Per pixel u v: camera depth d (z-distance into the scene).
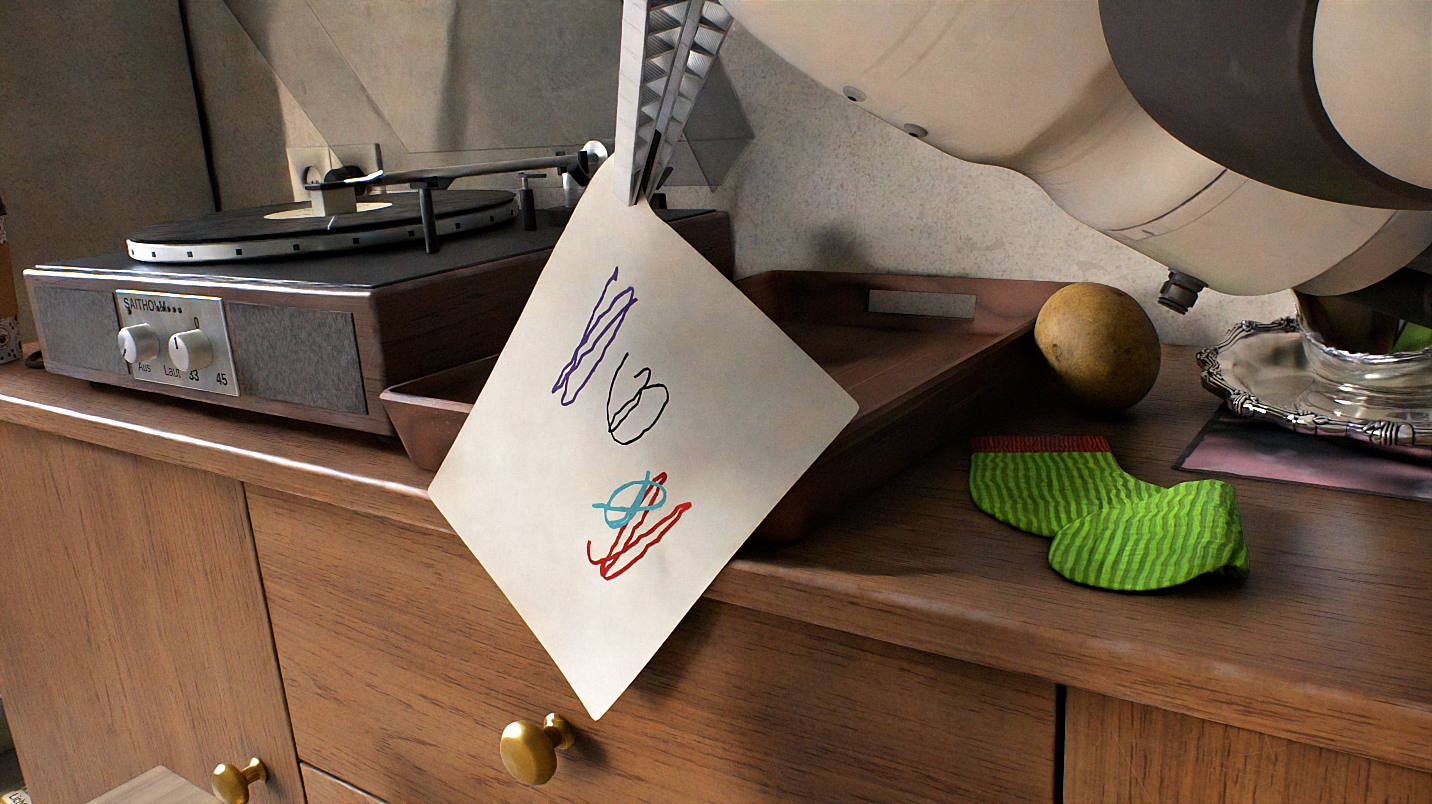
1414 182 0.147
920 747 0.446
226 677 0.785
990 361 0.599
